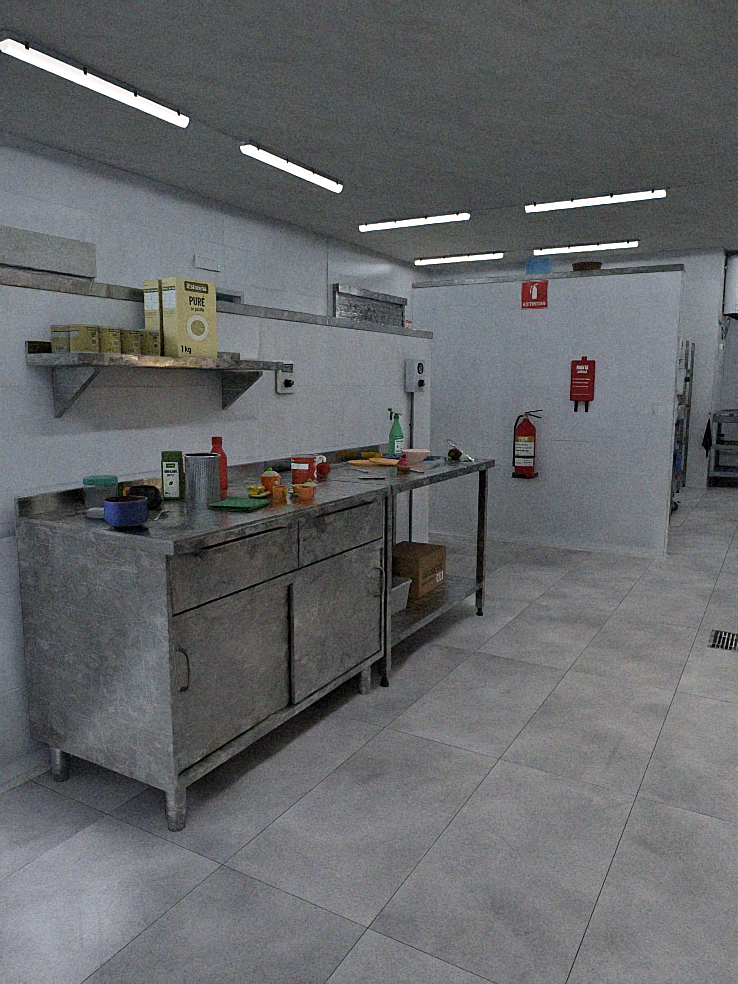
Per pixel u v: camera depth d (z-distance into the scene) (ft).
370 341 13.227
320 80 12.804
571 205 20.719
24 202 16.035
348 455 12.472
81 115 14.524
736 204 21.438
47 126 15.154
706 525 21.622
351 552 8.888
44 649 7.205
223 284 21.811
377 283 29.777
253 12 10.445
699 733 8.725
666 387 16.887
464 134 15.559
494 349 18.854
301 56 11.860
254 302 23.123
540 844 6.609
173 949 5.358
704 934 5.524
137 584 6.398
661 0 10.047
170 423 9.090
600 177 18.740
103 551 6.571
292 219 23.783
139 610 6.428
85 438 8.001
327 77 12.677
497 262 32.050
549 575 15.905
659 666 10.798
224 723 7.180
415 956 5.306
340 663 8.917
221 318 9.748
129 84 13.000
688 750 8.318
